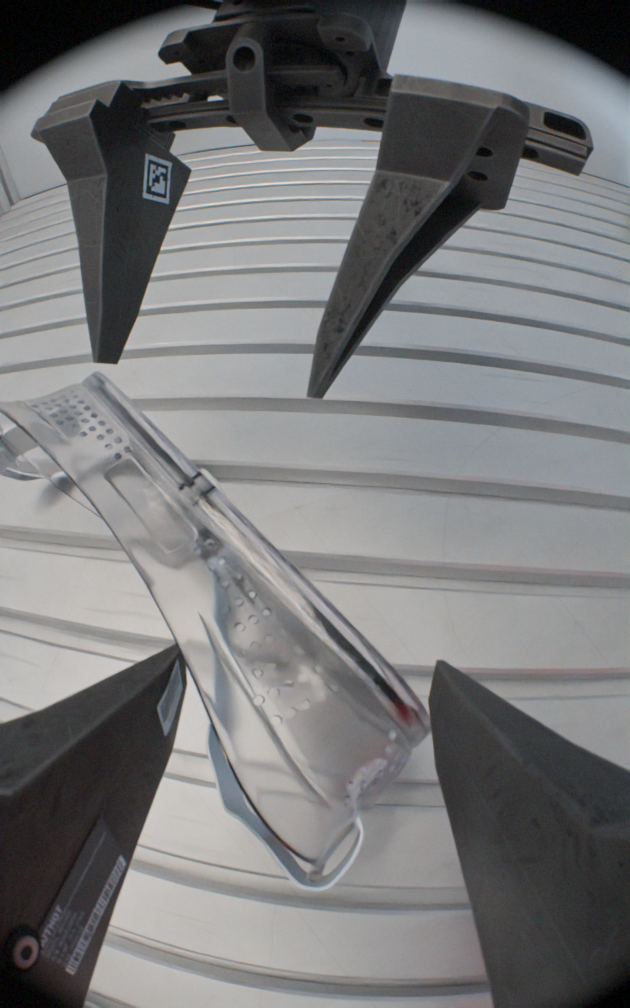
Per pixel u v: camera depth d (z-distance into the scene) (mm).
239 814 115
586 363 217
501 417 207
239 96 84
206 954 110
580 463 188
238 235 291
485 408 205
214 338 235
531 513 179
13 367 252
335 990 105
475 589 179
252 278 261
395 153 80
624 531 172
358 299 99
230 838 131
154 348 239
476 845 64
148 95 91
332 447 197
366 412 216
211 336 236
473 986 104
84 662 161
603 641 153
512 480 186
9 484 202
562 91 287
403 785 148
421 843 128
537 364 220
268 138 104
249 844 130
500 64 279
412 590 168
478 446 194
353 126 98
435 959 106
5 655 162
